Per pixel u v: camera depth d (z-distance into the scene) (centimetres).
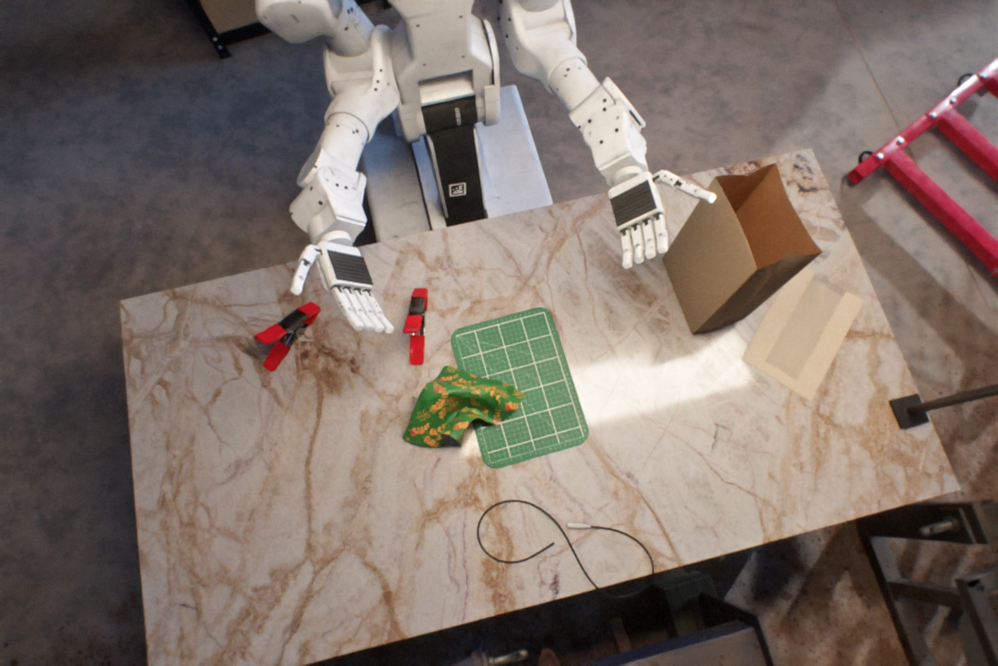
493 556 113.0
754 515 115.2
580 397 121.5
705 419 120.3
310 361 123.6
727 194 104.8
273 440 119.2
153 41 232.3
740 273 98.1
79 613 176.2
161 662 108.3
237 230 210.1
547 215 132.6
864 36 232.6
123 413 192.5
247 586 111.8
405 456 118.4
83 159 218.0
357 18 105.8
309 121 222.2
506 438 119.1
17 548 181.2
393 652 173.4
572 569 112.6
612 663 126.7
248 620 110.2
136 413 120.7
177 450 118.7
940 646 173.4
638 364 123.4
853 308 126.4
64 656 173.1
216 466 117.9
